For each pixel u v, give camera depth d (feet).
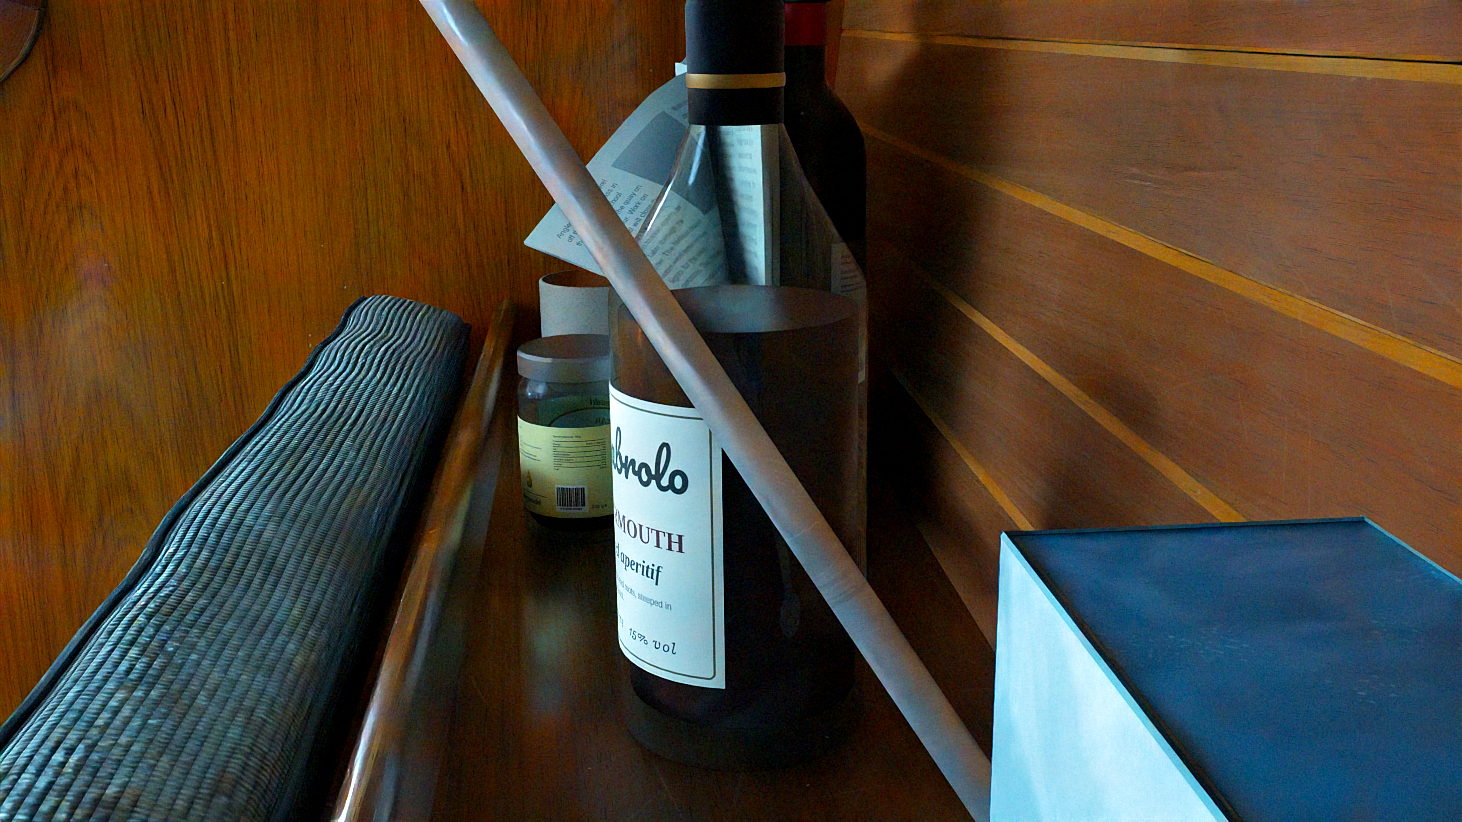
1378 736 0.473
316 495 2.101
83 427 3.585
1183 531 0.661
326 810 1.667
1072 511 1.715
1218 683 0.512
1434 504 1.017
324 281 3.583
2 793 1.250
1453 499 0.996
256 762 1.409
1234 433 1.324
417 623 1.709
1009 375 2.008
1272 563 0.621
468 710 1.829
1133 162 1.627
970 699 1.841
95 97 3.389
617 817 1.581
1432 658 0.529
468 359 3.692
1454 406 1.006
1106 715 0.521
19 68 3.347
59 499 3.623
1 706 3.740
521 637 2.041
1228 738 0.473
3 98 3.358
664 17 3.544
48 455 3.590
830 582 1.424
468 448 2.402
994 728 0.682
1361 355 1.128
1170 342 1.483
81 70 3.369
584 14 3.512
